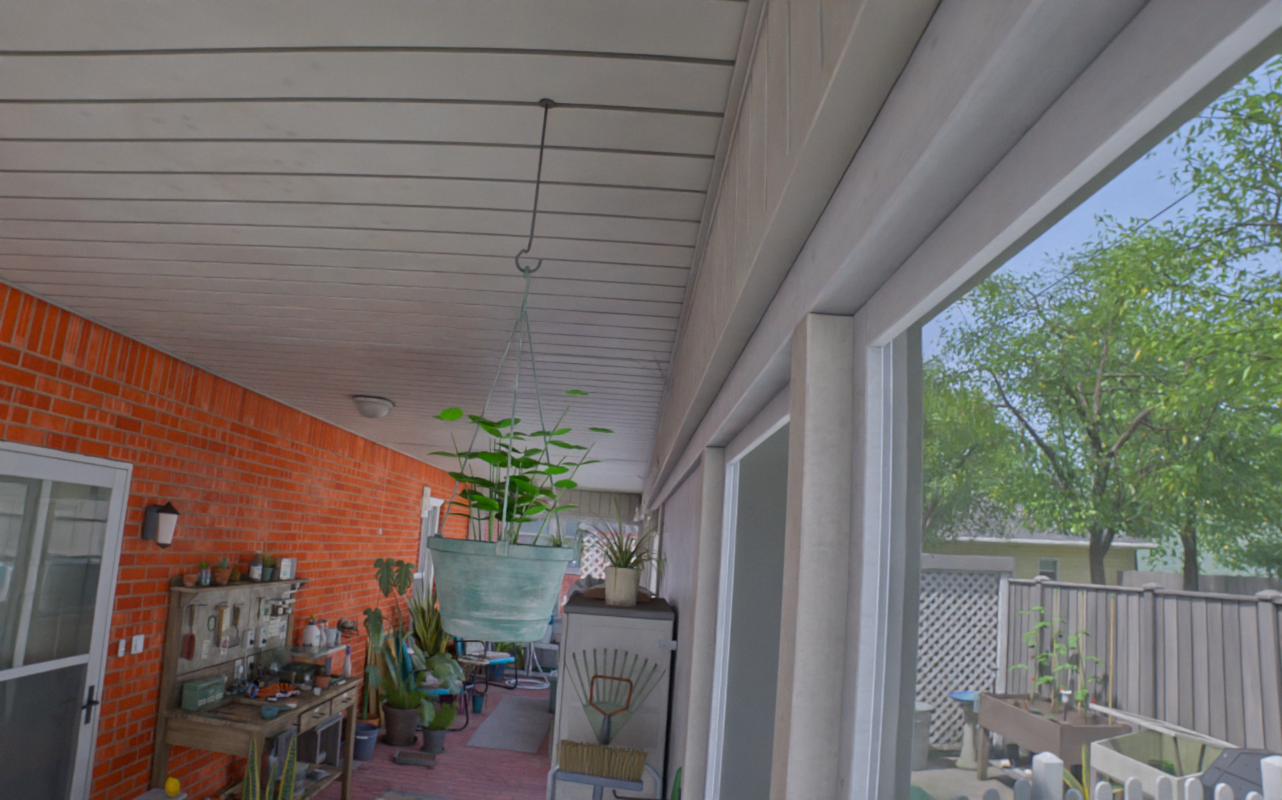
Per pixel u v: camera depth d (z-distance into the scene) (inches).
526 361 127.97
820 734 29.83
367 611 252.70
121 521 129.32
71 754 116.58
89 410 119.35
